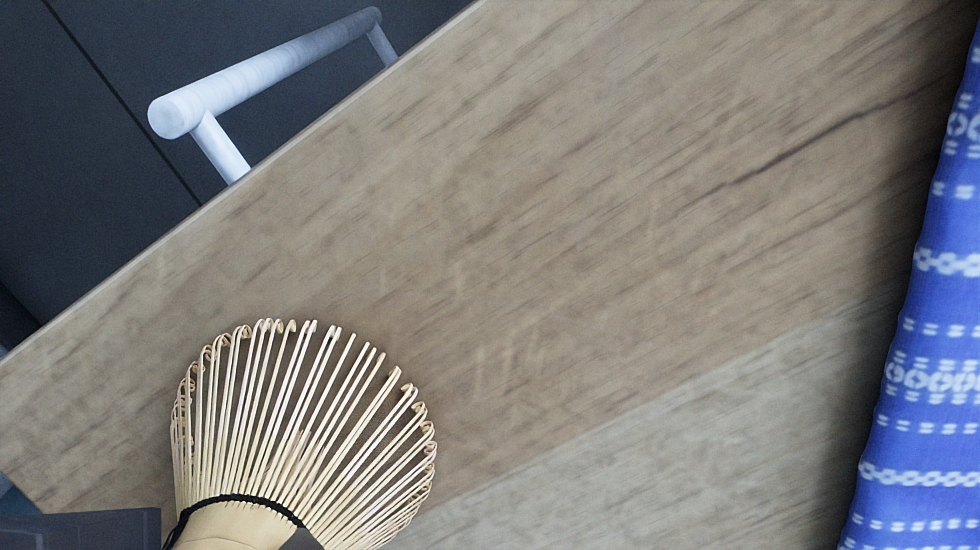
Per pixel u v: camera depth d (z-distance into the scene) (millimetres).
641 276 198
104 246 1144
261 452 188
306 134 189
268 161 193
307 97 1015
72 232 1138
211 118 286
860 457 218
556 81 178
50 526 143
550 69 176
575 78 177
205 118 284
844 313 198
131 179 1091
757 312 200
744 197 186
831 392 209
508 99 180
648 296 201
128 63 1014
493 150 186
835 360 205
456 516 242
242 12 971
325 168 192
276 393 226
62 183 1103
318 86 1007
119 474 246
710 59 172
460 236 198
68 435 240
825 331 201
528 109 181
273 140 1046
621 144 183
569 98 179
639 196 189
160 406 232
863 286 194
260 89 338
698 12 168
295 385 224
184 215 1110
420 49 177
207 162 1069
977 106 162
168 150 1066
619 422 220
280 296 210
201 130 285
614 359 211
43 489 252
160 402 231
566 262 198
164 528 255
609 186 188
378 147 188
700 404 215
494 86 179
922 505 212
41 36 1007
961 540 217
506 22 172
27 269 1174
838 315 199
